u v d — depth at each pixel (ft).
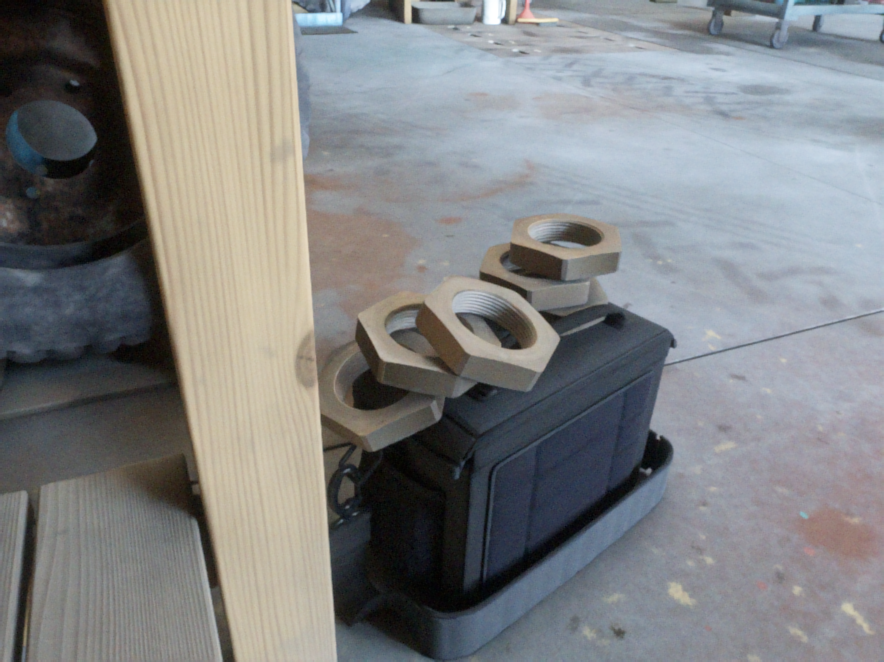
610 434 2.107
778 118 7.490
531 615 2.060
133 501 1.421
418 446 1.753
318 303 3.635
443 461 1.691
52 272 2.644
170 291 1.108
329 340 3.328
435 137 6.387
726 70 9.834
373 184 5.237
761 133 6.925
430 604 2.080
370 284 3.839
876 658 1.978
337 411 1.699
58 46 2.799
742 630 2.041
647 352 2.088
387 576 2.162
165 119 0.981
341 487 2.487
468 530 1.813
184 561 1.296
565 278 1.985
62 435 2.673
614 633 2.018
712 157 6.155
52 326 2.657
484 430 1.682
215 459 1.305
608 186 5.388
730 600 2.130
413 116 7.012
